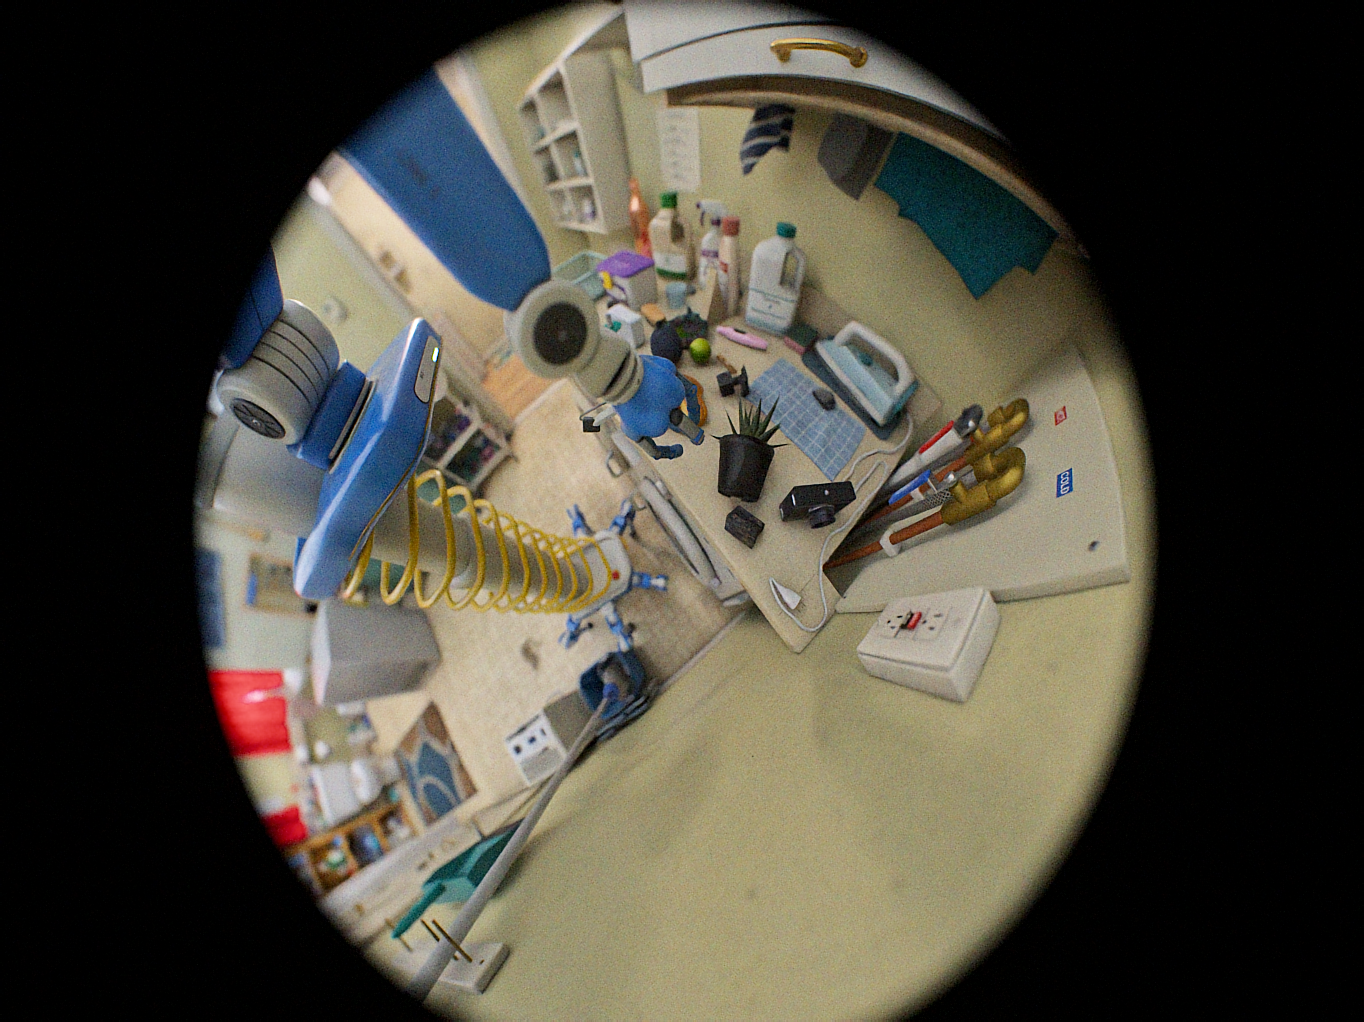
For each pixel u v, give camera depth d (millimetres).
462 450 1522
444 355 988
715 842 156
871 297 370
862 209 242
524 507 1570
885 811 83
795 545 427
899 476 443
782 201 348
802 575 413
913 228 196
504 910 141
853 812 100
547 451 1662
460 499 1379
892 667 153
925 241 195
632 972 58
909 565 250
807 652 365
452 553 368
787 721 255
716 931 75
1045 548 68
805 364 523
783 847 113
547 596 835
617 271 524
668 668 1245
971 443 219
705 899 103
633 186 510
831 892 63
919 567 226
